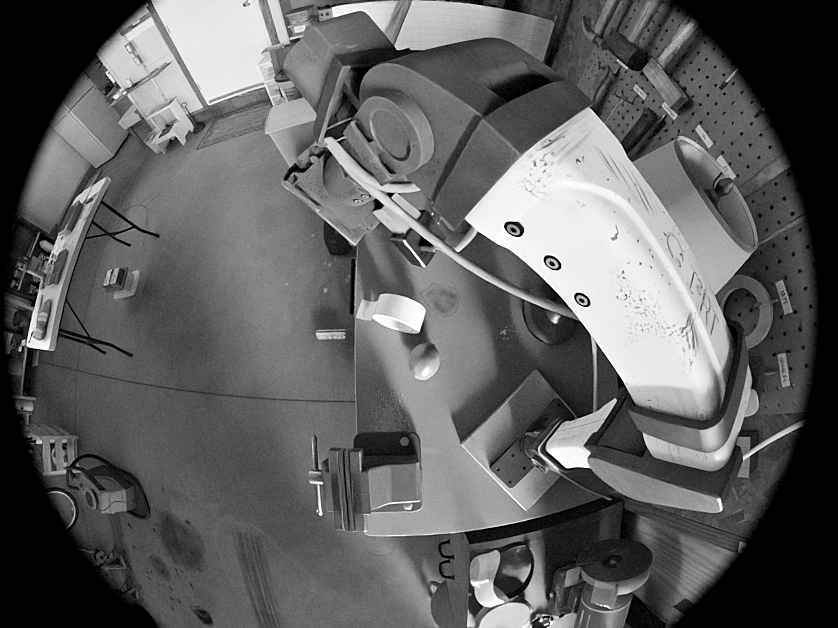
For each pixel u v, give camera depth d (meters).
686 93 0.222
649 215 0.068
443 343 0.556
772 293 0.161
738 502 0.163
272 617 0.865
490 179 0.081
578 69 0.522
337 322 1.432
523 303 0.577
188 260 1.553
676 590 0.223
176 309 1.447
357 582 1.009
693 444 0.070
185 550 0.961
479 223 0.107
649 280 0.068
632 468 0.111
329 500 0.355
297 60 0.109
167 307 1.451
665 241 0.067
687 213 0.151
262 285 1.492
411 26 0.544
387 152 0.104
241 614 0.840
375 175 0.126
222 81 1.703
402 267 0.603
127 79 1.050
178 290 1.487
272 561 1.019
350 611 0.933
